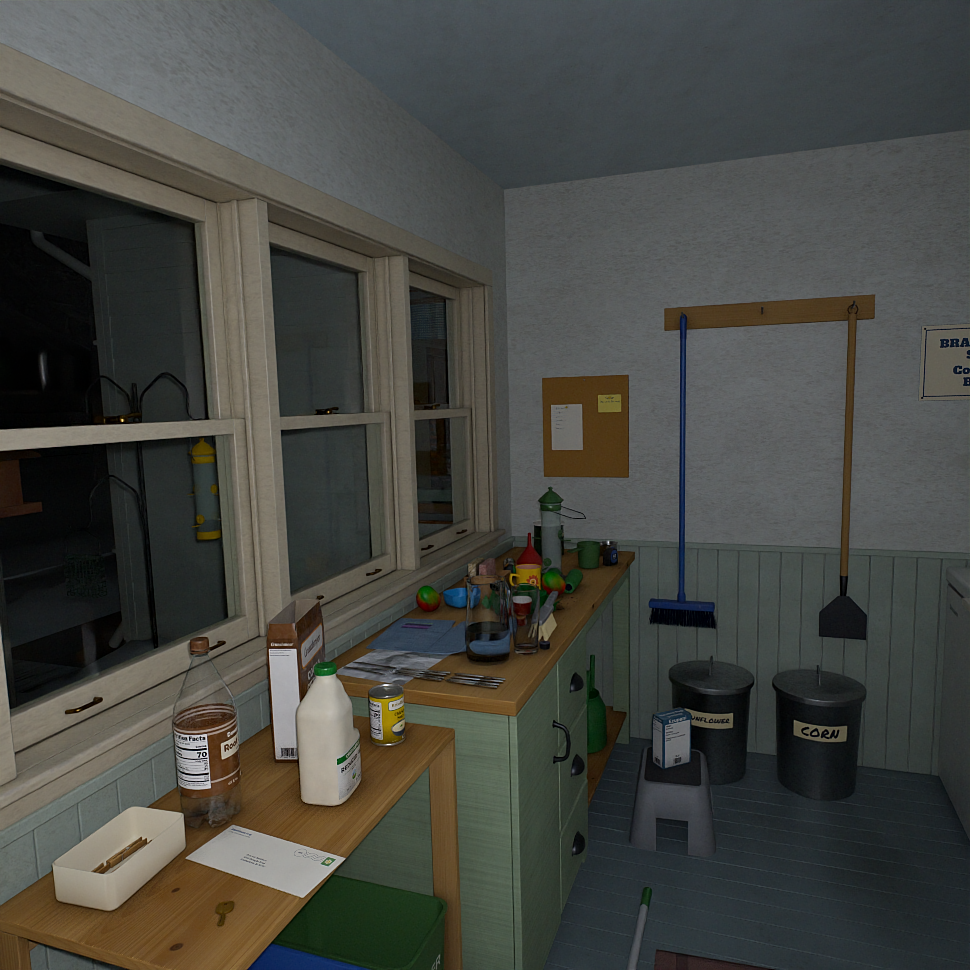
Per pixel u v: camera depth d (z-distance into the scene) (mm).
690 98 2329
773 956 2043
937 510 2862
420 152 2472
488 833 1737
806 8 1803
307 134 1859
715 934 2132
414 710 1763
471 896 1774
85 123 1235
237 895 1119
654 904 2265
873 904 2238
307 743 1347
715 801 2831
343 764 1358
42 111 1176
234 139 1603
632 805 2819
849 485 2888
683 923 2180
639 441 3214
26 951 1088
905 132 2688
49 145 1303
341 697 1371
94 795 1283
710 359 3073
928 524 2879
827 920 2176
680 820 2710
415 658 1959
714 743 2922
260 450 1757
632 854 2516
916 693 2961
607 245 3156
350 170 2055
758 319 2976
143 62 1365
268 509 1771
